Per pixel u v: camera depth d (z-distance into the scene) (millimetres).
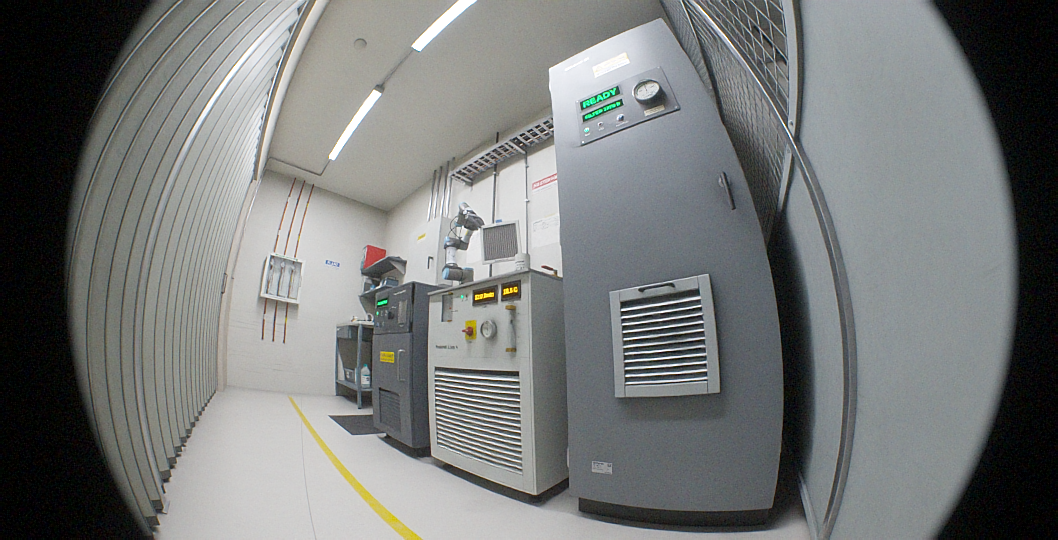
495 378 1089
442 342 1323
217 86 388
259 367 2151
